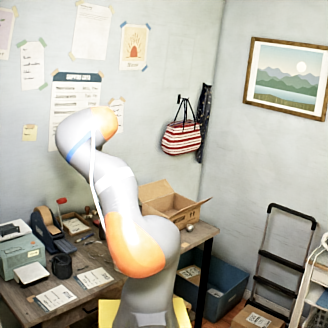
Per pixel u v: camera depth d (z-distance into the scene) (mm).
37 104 1530
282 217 2428
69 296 1196
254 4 2431
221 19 2583
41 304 1108
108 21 1771
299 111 2296
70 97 1681
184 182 2641
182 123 2394
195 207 1978
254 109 2492
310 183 2298
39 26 1450
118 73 1914
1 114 1381
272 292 2513
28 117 1502
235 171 2617
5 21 1303
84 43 1680
